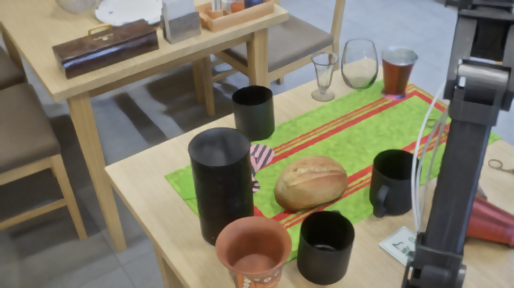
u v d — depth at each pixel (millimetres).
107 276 1853
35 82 2806
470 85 689
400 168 1076
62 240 1981
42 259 1915
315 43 2139
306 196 1022
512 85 675
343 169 1073
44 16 1759
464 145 710
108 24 1515
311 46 2128
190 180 1133
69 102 1517
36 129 1762
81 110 1541
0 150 1685
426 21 3191
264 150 1199
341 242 964
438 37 3042
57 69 1501
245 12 1656
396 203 1022
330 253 872
